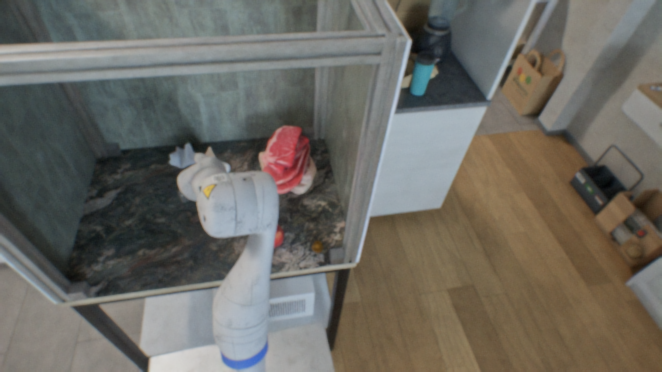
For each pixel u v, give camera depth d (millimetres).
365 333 1935
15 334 1850
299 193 1356
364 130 802
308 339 1092
